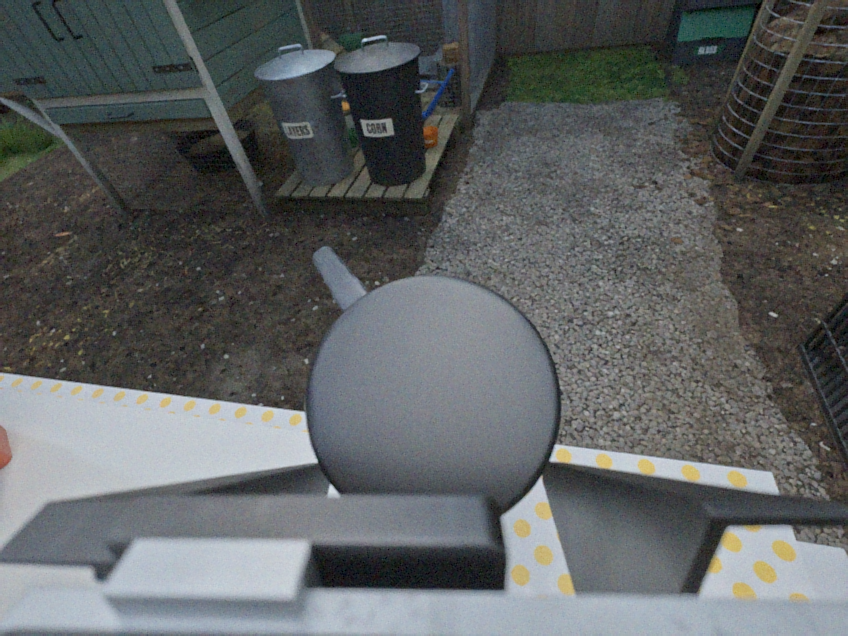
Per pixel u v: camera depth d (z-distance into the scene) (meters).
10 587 0.354
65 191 2.794
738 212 1.668
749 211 1.668
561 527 0.129
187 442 0.426
